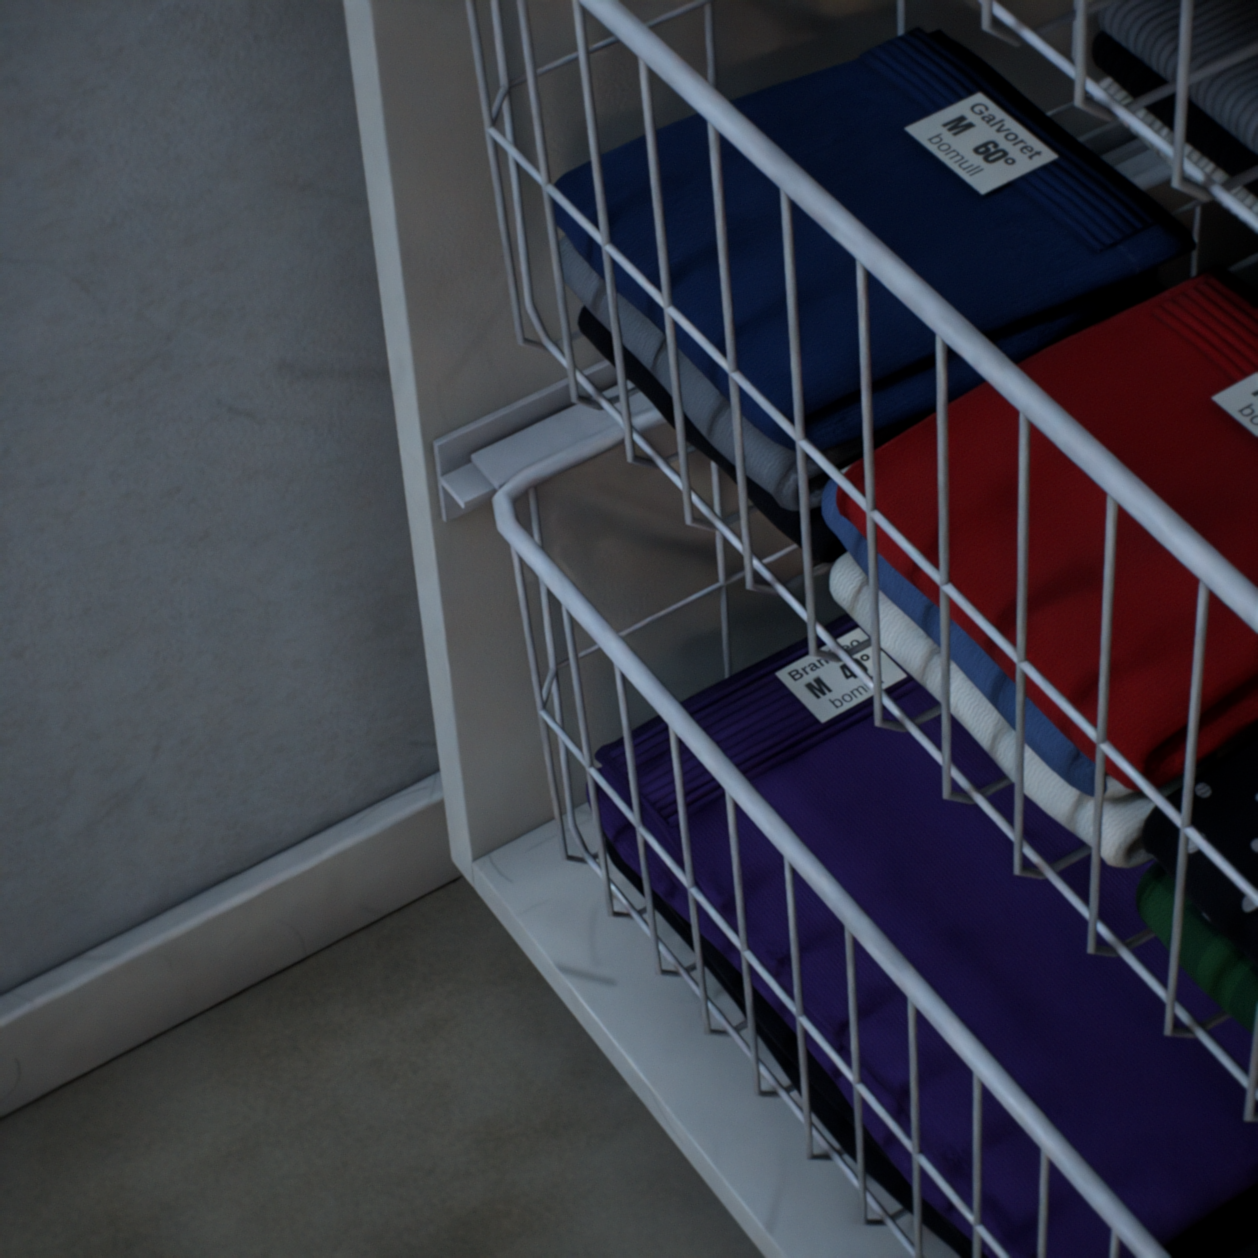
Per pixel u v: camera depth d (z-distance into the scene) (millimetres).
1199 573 627
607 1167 1137
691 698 1058
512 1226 1122
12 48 882
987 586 774
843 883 1004
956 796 803
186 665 1080
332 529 1079
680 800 948
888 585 811
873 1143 996
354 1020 1183
